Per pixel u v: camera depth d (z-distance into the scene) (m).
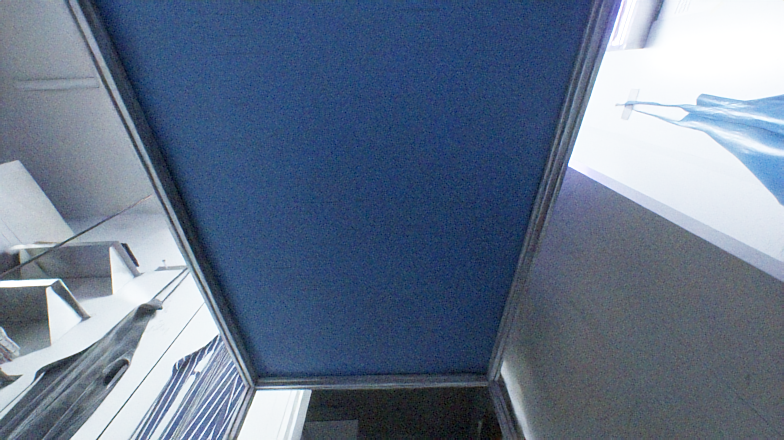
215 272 0.686
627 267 0.520
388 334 0.818
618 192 0.533
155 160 0.528
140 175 2.478
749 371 0.344
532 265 0.655
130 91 0.471
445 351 0.865
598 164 1.657
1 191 1.674
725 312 0.367
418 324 0.799
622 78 1.460
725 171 1.025
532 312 0.903
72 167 2.428
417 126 0.518
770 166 0.845
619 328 0.546
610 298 0.565
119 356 1.270
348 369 0.902
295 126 0.514
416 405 4.867
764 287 0.326
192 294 1.658
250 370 0.874
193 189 0.573
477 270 0.700
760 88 0.919
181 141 0.523
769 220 0.912
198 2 0.419
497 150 0.545
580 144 1.807
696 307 0.402
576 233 0.662
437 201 0.599
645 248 0.480
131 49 0.448
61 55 2.008
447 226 0.632
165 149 0.530
